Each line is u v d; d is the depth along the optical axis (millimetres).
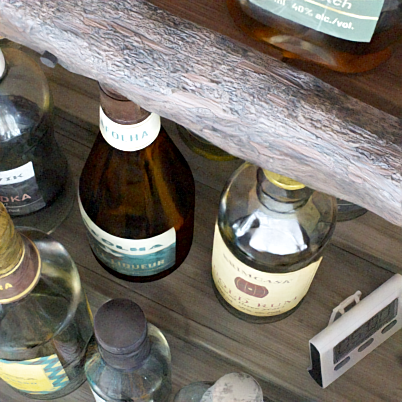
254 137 414
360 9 364
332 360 788
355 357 817
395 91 413
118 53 414
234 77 405
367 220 851
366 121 400
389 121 402
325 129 400
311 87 404
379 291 778
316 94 403
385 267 852
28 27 420
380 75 415
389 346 843
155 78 413
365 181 402
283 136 407
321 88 404
